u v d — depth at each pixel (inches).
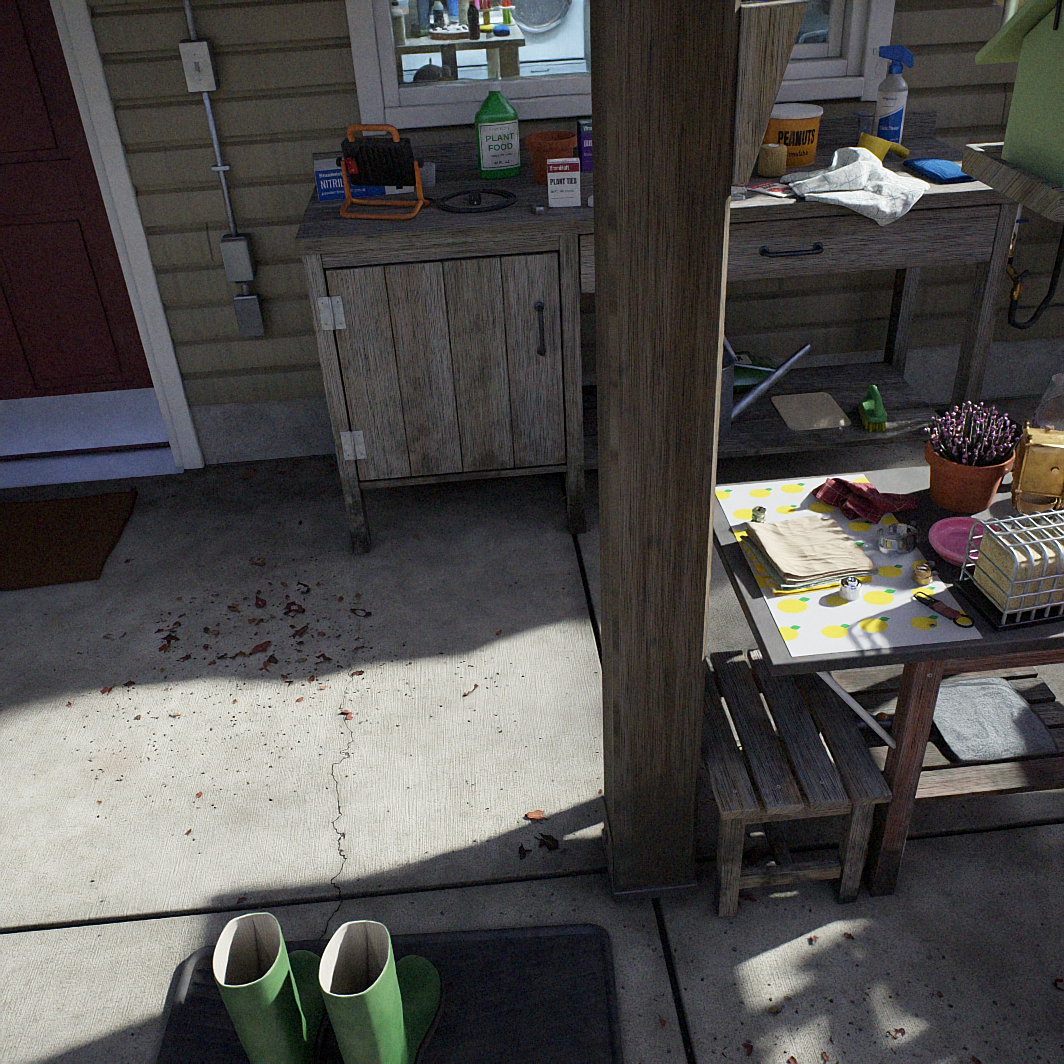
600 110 44.54
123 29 100.32
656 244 45.70
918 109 111.19
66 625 100.29
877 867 67.71
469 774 80.91
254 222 112.15
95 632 99.09
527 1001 63.87
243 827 77.44
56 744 86.10
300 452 127.48
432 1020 62.36
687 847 67.94
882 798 62.32
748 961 65.84
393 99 106.37
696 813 66.52
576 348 98.07
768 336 124.23
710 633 94.29
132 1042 63.18
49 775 83.06
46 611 102.45
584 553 106.42
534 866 73.06
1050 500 63.92
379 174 93.28
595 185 48.30
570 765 81.19
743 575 62.76
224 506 118.31
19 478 126.52
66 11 98.56
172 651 96.00
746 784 63.53
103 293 120.89
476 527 111.74
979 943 66.04
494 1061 60.88
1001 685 75.64
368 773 81.54
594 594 100.29
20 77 107.34
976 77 109.78
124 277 113.55
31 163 111.92
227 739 85.62
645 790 64.63
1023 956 65.09
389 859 74.22
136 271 112.68
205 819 78.29
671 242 45.71
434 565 105.93
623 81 41.89
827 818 75.38
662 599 56.53
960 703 74.11
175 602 102.66
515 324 96.14
